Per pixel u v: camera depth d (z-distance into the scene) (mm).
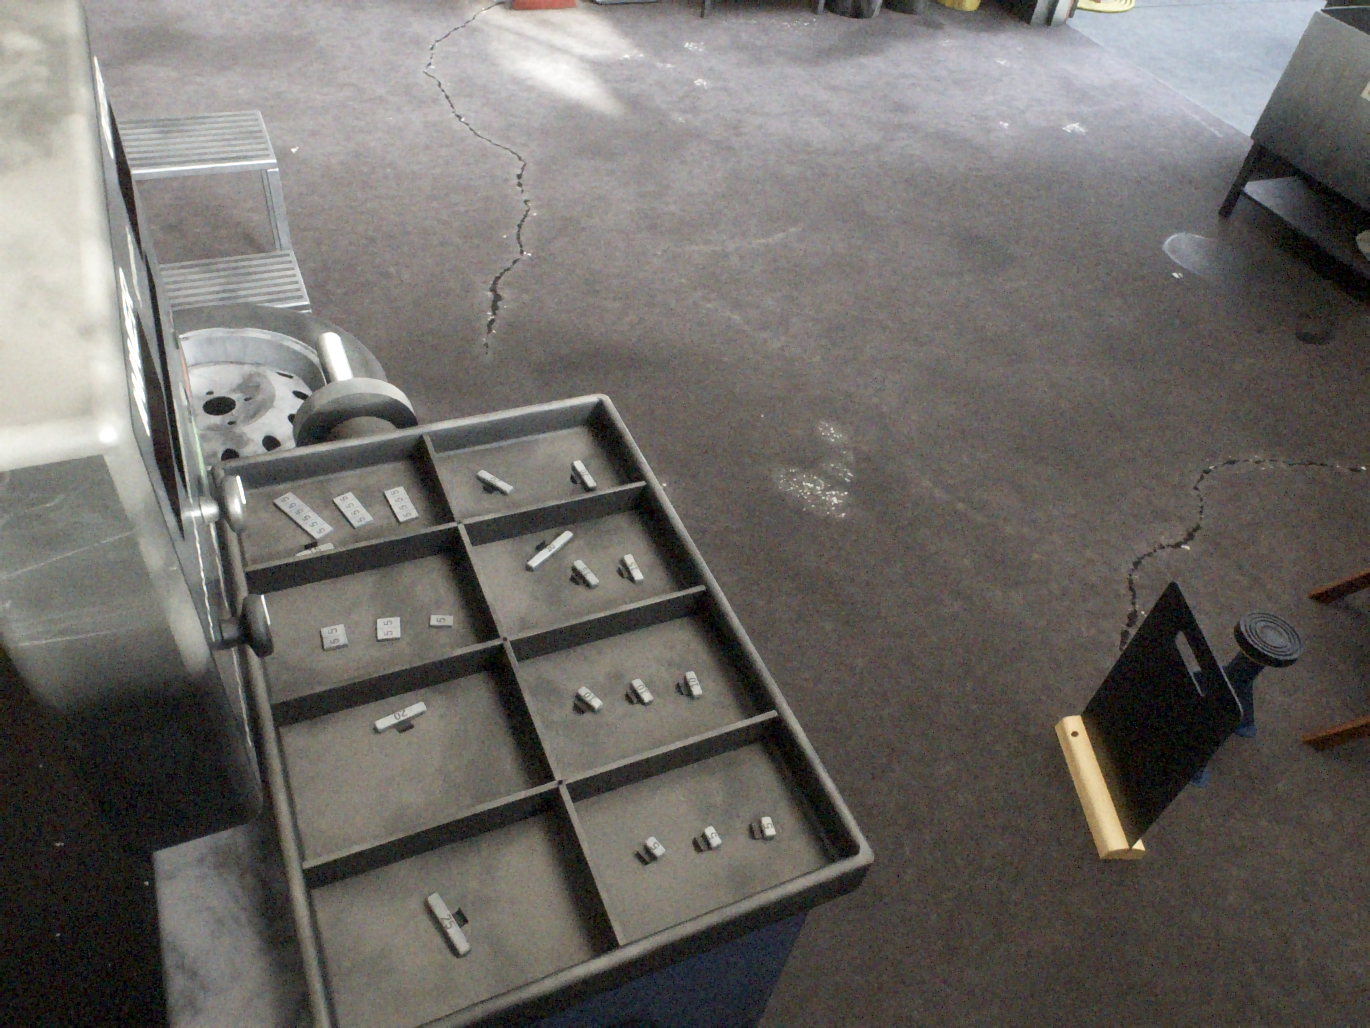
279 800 740
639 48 4139
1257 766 1996
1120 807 1823
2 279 403
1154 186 3811
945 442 2588
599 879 732
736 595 2142
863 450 2526
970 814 1843
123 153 633
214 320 2016
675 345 2739
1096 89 4435
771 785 842
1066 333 3019
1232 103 4515
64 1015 1438
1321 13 3206
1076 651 2148
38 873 1570
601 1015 810
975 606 2203
